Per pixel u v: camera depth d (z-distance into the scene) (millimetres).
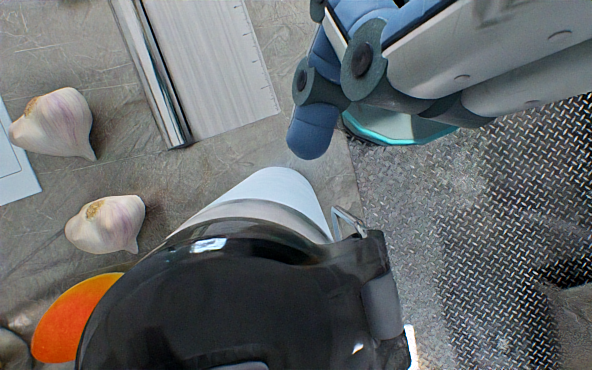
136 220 293
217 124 319
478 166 1234
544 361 1343
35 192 326
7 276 339
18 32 308
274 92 316
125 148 323
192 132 320
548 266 1289
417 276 1289
